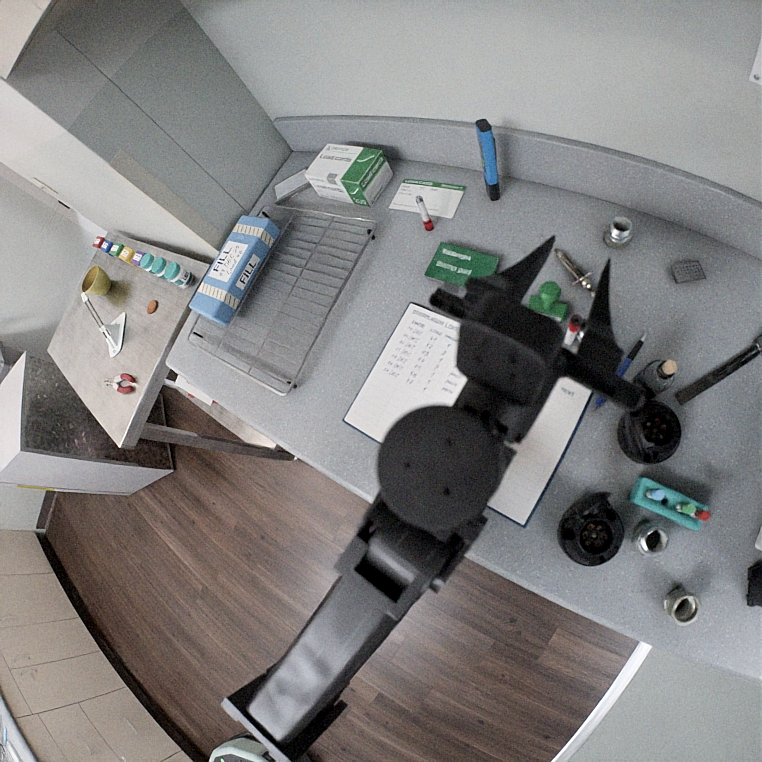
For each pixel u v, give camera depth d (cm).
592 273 49.4
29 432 112.4
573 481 43.6
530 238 54.2
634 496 38.4
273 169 81.5
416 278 59.2
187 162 62.8
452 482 17.0
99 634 175.5
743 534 33.1
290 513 153.6
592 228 51.1
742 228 37.7
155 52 45.7
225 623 149.7
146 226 88.4
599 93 35.9
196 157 63.9
